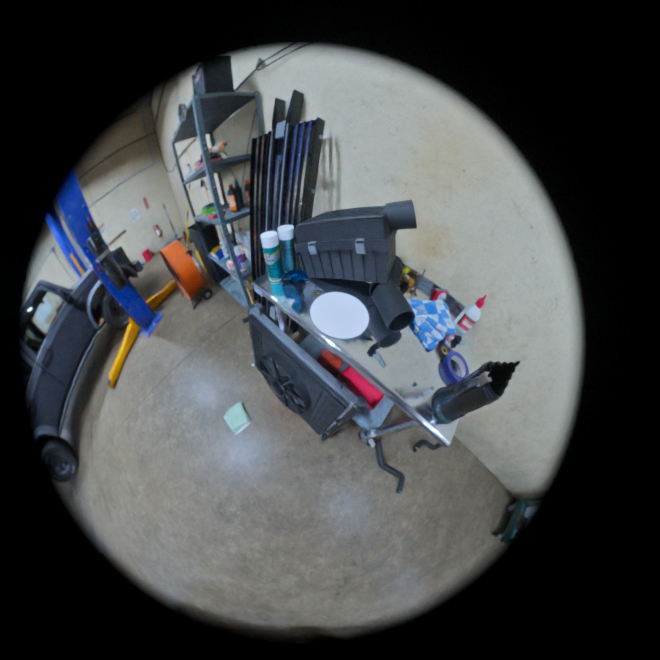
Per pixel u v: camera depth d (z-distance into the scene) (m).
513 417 0.395
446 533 0.448
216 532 0.651
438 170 0.270
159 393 1.279
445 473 0.787
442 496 0.680
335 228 0.418
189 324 1.761
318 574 0.470
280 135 0.457
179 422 1.140
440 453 0.896
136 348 1.610
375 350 0.430
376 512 0.744
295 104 0.292
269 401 1.265
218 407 1.234
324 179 0.650
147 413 1.150
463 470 0.743
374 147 0.366
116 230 2.111
